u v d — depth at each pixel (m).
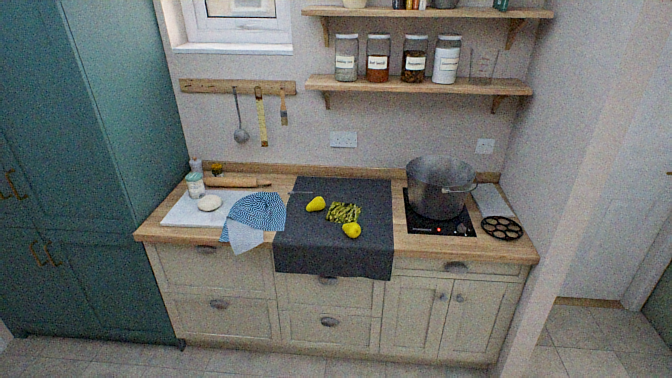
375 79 1.639
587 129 1.210
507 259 1.504
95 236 1.699
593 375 2.014
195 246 1.675
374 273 1.597
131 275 1.824
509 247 1.538
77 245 1.750
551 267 1.470
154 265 1.762
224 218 1.685
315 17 1.670
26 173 1.556
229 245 1.600
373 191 1.923
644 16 1.000
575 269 2.357
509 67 1.707
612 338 2.216
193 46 1.839
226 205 1.778
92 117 1.383
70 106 1.376
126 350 2.145
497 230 1.623
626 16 1.047
